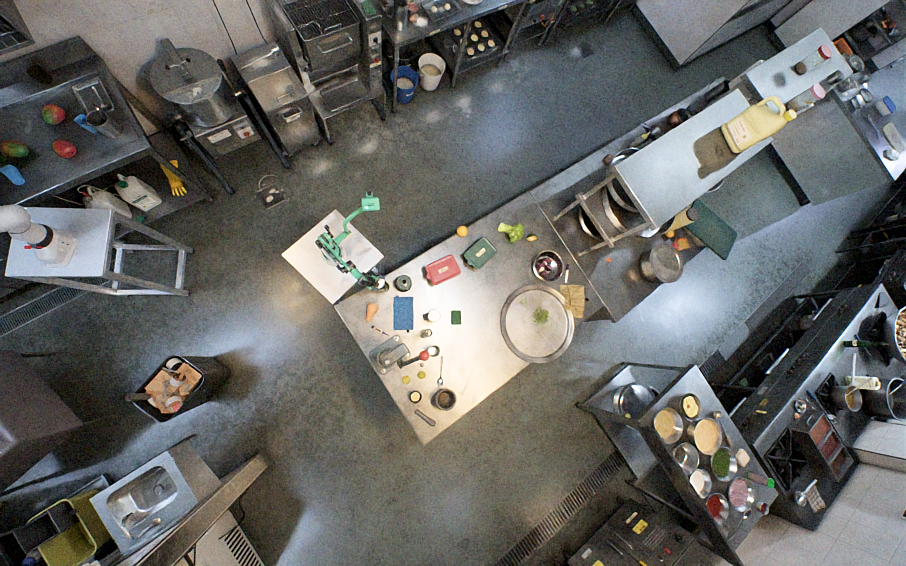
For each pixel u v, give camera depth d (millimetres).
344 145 3151
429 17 2587
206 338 2627
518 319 2247
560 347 2263
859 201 4615
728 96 2072
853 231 4418
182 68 2030
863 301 3189
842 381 2884
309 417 2681
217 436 2523
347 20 2427
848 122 3518
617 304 2474
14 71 1820
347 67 2757
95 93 1967
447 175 3316
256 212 2878
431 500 2756
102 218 1849
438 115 3417
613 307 2463
